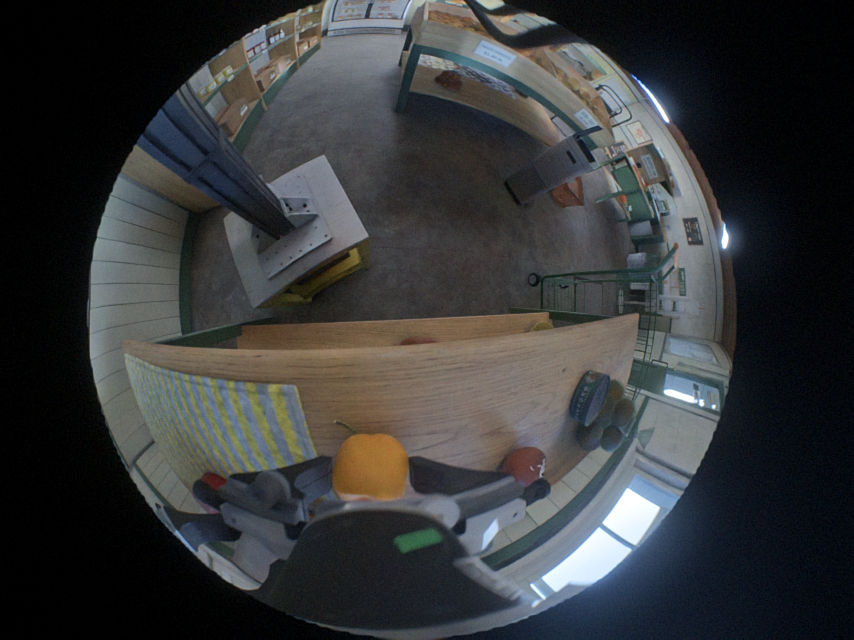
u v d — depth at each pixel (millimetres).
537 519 224
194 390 96
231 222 322
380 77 704
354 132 767
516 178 898
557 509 225
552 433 223
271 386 122
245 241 344
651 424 271
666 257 211
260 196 200
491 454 189
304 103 623
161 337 360
